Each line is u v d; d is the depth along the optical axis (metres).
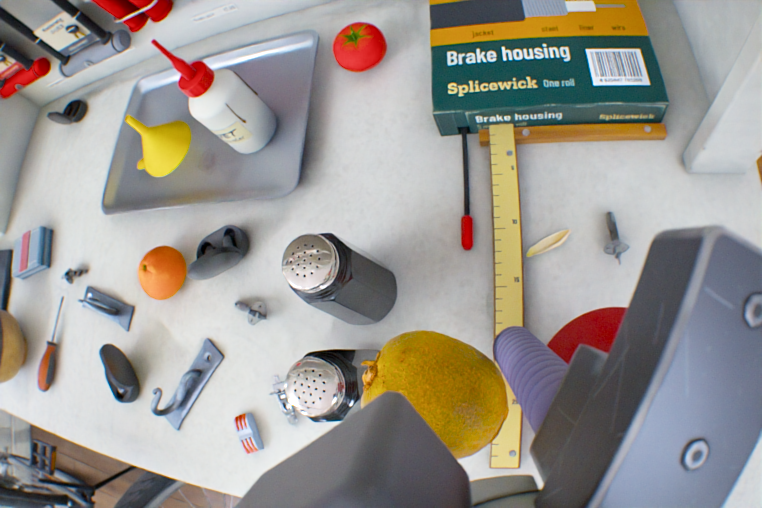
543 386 0.098
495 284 0.387
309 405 0.290
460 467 0.068
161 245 0.525
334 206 0.465
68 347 0.543
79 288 0.560
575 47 0.383
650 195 0.375
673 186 0.370
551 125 0.411
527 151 0.421
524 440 0.360
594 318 0.197
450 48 0.421
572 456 0.060
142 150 0.575
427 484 0.051
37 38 0.496
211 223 0.508
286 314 0.452
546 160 0.413
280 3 0.546
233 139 0.473
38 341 0.570
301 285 0.313
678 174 0.371
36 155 0.693
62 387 0.532
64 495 1.121
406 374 0.157
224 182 0.512
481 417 0.155
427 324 0.410
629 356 0.056
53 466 1.012
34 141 0.710
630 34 0.370
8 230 0.671
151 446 0.464
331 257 0.312
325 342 0.433
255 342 0.455
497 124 0.419
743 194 0.345
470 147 0.438
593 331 0.192
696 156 0.336
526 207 0.408
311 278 0.311
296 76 0.520
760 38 0.189
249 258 0.481
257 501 0.056
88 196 0.599
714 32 0.325
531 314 0.385
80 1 0.487
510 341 0.151
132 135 0.590
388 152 0.463
